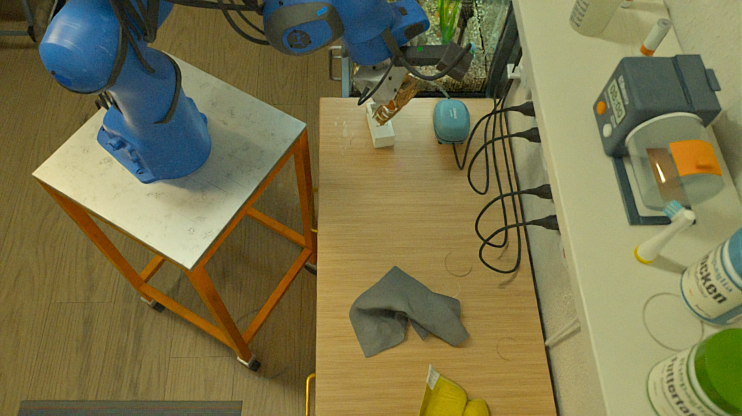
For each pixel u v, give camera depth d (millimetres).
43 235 1861
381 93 904
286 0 770
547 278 1015
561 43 601
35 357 1677
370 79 886
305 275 1839
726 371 356
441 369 960
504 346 983
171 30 2310
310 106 2162
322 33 790
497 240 1079
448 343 981
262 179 1099
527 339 991
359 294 1015
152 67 879
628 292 470
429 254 1059
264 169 1109
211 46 2280
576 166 527
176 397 1643
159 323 1742
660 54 600
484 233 1085
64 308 1750
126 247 1855
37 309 1745
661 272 481
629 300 467
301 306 1789
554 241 980
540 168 1046
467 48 790
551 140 540
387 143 1160
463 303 1017
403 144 1173
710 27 566
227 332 1347
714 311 442
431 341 981
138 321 1742
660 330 456
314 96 2185
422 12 853
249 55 2267
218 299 1190
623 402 428
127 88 855
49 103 2111
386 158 1155
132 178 1086
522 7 623
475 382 952
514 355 977
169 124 983
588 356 456
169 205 1062
